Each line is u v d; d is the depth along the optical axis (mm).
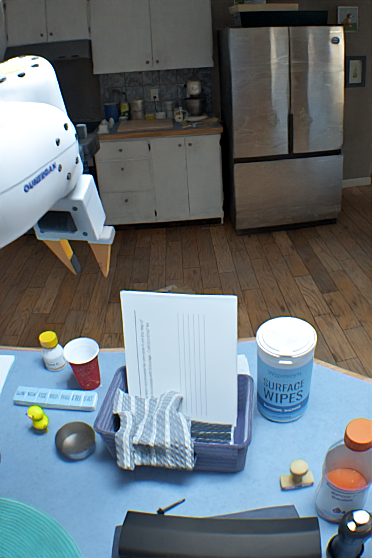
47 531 411
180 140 3261
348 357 1856
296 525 396
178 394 654
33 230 3260
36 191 246
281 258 2916
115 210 3324
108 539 416
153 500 500
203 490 522
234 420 662
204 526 405
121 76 3718
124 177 3274
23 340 2026
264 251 3034
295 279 2632
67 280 2684
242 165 3120
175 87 3792
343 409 680
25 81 331
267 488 520
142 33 3355
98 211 457
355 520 343
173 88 3792
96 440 625
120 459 510
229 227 3468
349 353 1885
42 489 497
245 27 3098
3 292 2486
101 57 3358
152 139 3235
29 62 354
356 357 1848
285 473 548
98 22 3296
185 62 3443
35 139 251
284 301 2401
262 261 2893
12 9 3187
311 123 3106
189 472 561
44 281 2657
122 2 3284
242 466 554
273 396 654
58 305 2389
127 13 3308
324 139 3146
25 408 685
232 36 2915
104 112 3768
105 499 495
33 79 335
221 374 674
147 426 570
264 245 3126
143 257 3013
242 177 3138
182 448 525
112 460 581
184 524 408
